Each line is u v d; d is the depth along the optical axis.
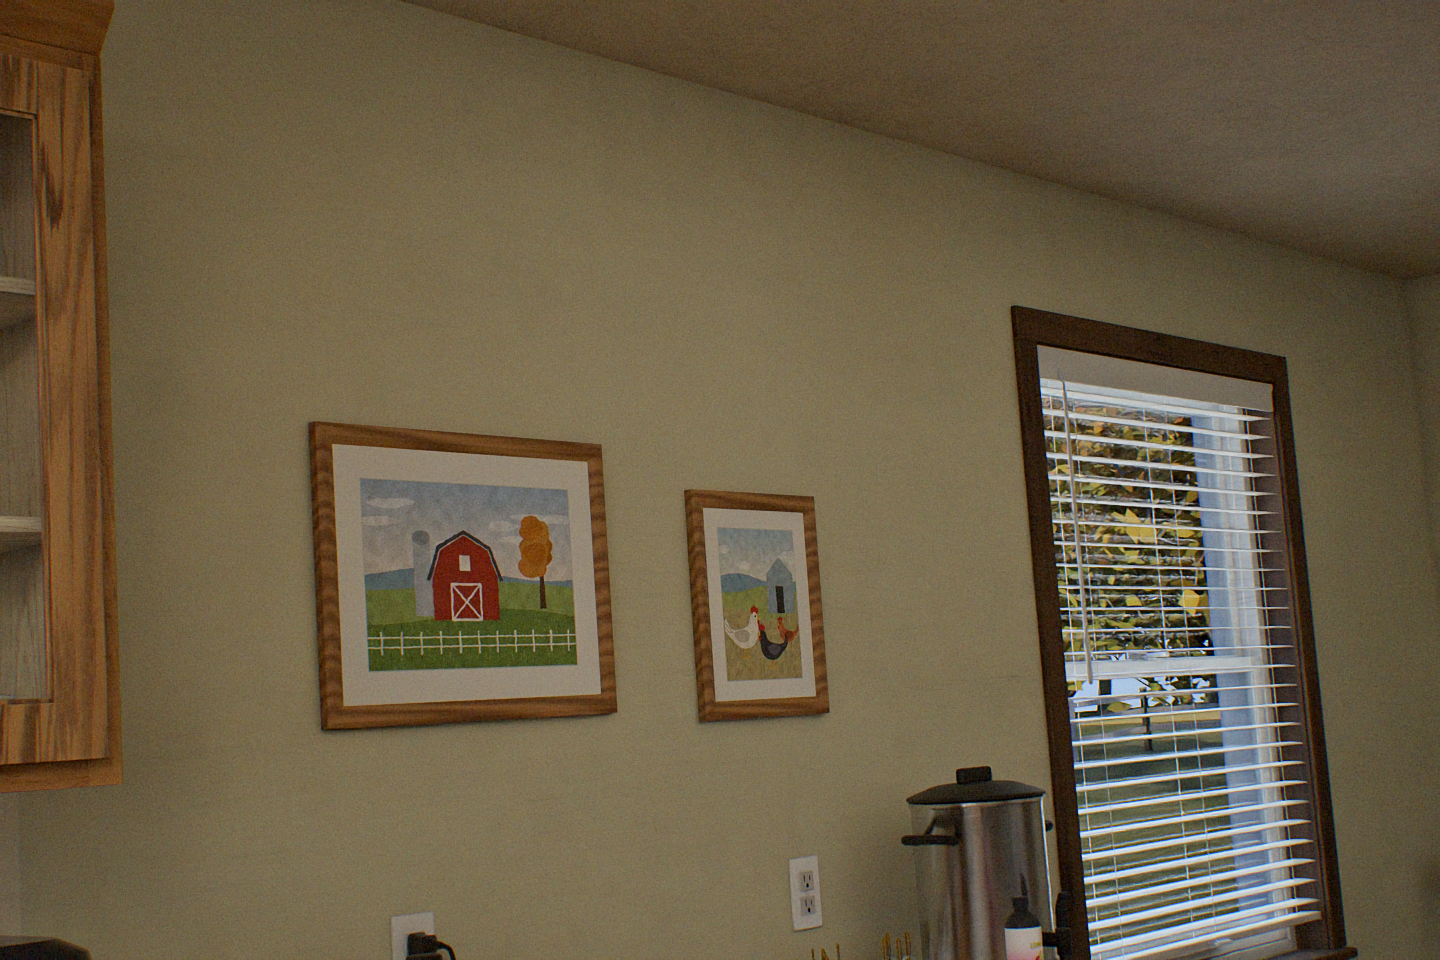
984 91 3.459
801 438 3.388
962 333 3.782
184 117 2.559
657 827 3.014
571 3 2.911
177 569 2.464
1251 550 4.582
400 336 2.774
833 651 3.376
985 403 3.808
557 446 2.940
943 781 3.553
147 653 2.418
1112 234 4.243
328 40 2.749
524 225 2.977
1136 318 4.270
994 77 3.386
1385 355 5.188
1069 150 3.864
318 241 2.691
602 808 2.936
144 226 2.494
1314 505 4.773
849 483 3.468
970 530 3.716
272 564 2.568
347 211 2.734
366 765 2.635
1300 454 4.754
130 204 2.484
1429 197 4.440
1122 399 4.216
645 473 3.097
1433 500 5.258
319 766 2.580
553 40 3.060
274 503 2.583
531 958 2.799
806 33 3.106
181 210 2.538
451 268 2.859
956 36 3.168
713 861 3.094
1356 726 4.781
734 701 3.159
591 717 2.944
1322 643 4.708
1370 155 4.053
